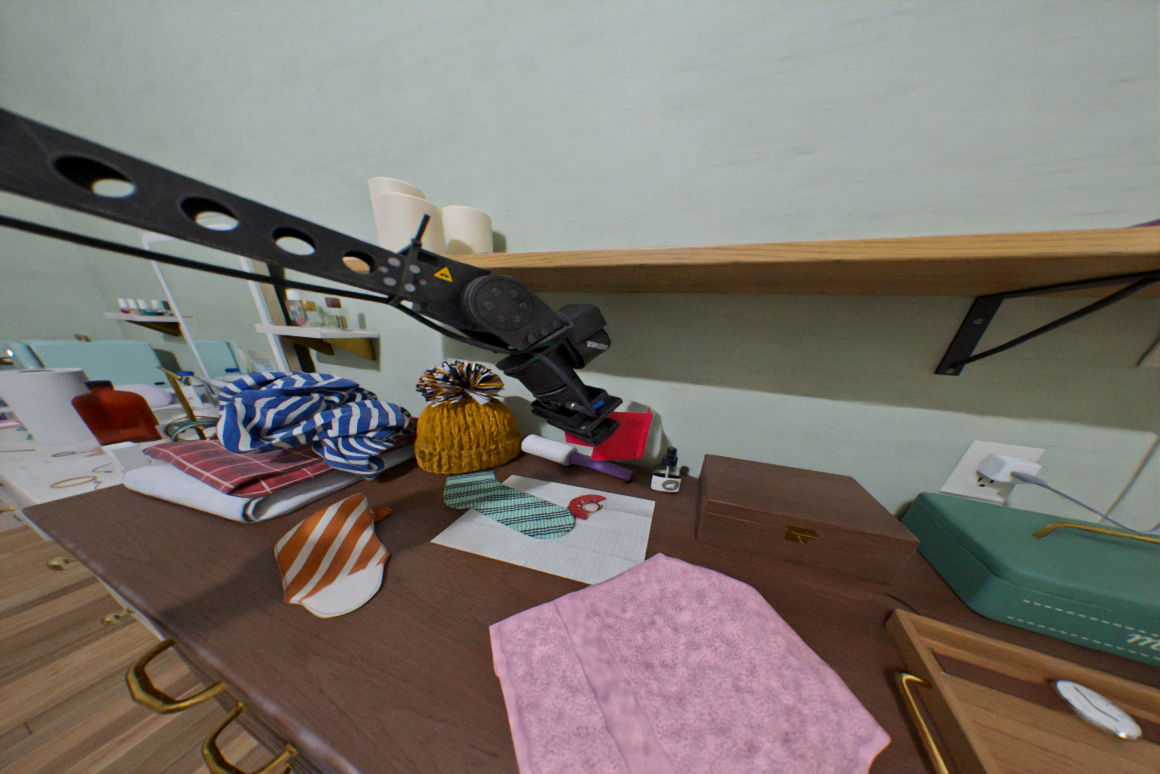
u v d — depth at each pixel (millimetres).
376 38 497
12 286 1103
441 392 458
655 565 289
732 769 167
